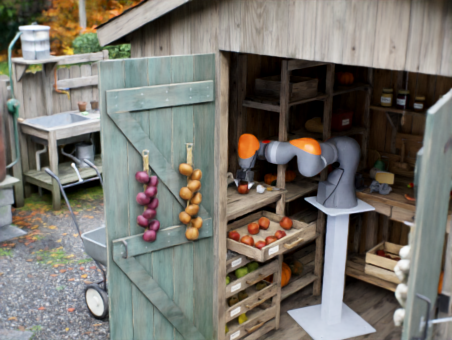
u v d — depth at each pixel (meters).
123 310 3.179
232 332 3.918
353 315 4.469
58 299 4.686
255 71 4.360
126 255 3.027
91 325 4.349
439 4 2.357
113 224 3.019
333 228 4.144
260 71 4.402
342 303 4.630
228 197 3.870
